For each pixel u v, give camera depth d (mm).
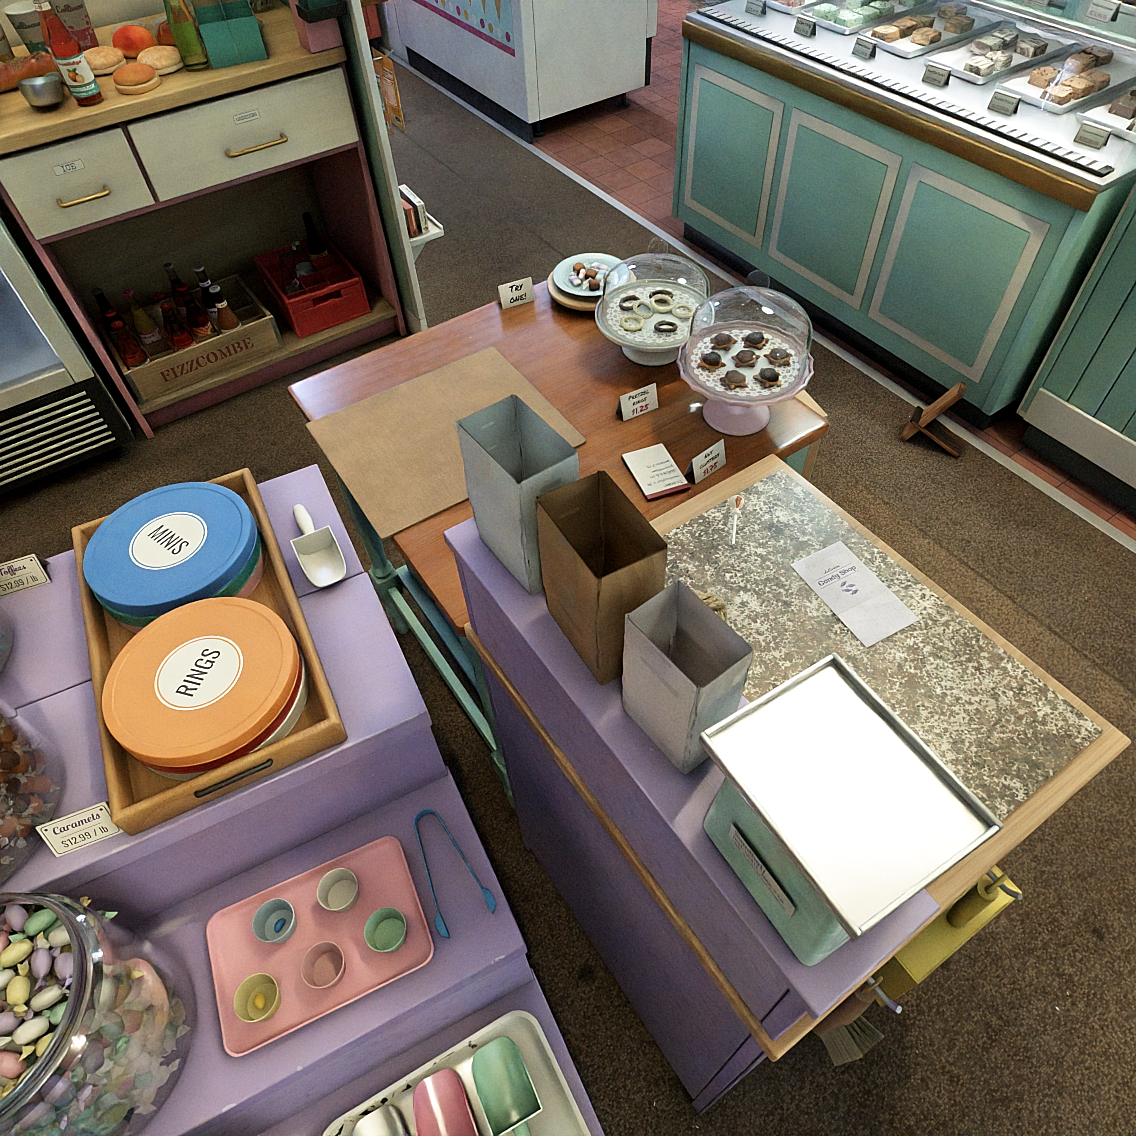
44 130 1822
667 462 1244
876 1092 1354
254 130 2075
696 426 1302
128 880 921
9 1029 765
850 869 484
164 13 2275
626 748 708
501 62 3530
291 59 2016
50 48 1835
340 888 1008
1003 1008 1425
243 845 984
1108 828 1618
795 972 591
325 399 1381
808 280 2600
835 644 979
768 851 555
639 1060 1396
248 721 876
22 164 1846
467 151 3650
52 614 1072
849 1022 1006
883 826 500
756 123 2469
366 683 985
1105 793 1663
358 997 922
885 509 2182
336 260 2731
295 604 1012
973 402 2284
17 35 2163
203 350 2428
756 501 1134
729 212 2750
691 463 1205
